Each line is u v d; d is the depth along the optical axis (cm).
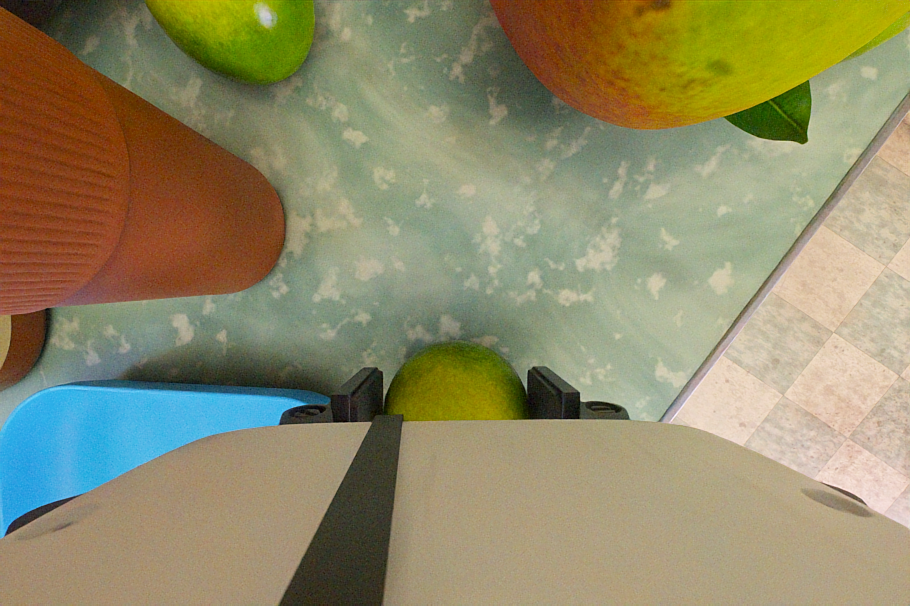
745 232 15.1
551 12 7.1
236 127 16.2
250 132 16.1
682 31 5.7
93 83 8.3
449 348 12.5
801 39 5.6
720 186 15.0
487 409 11.1
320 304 16.6
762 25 5.4
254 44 12.2
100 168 8.0
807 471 104.8
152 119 9.9
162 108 16.3
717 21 5.4
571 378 16.1
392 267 16.2
